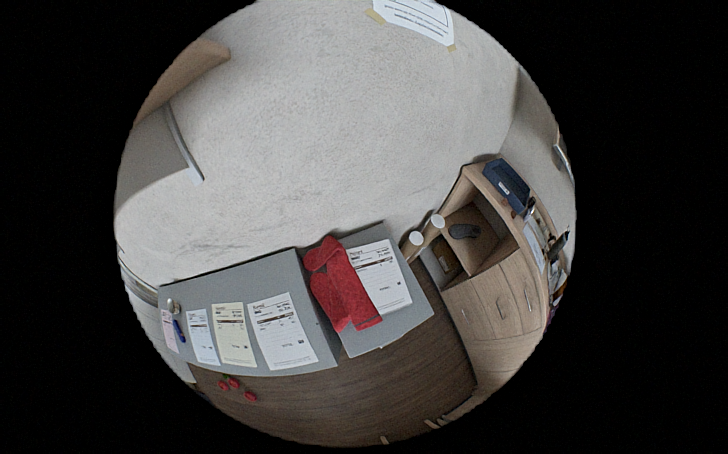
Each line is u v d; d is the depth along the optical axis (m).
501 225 0.677
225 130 0.159
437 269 0.994
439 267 1.002
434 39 0.108
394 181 0.420
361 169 0.341
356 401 0.489
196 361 0.149
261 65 0.111
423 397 0.423
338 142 0.266
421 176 0.451
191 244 0.272
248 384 0.476
